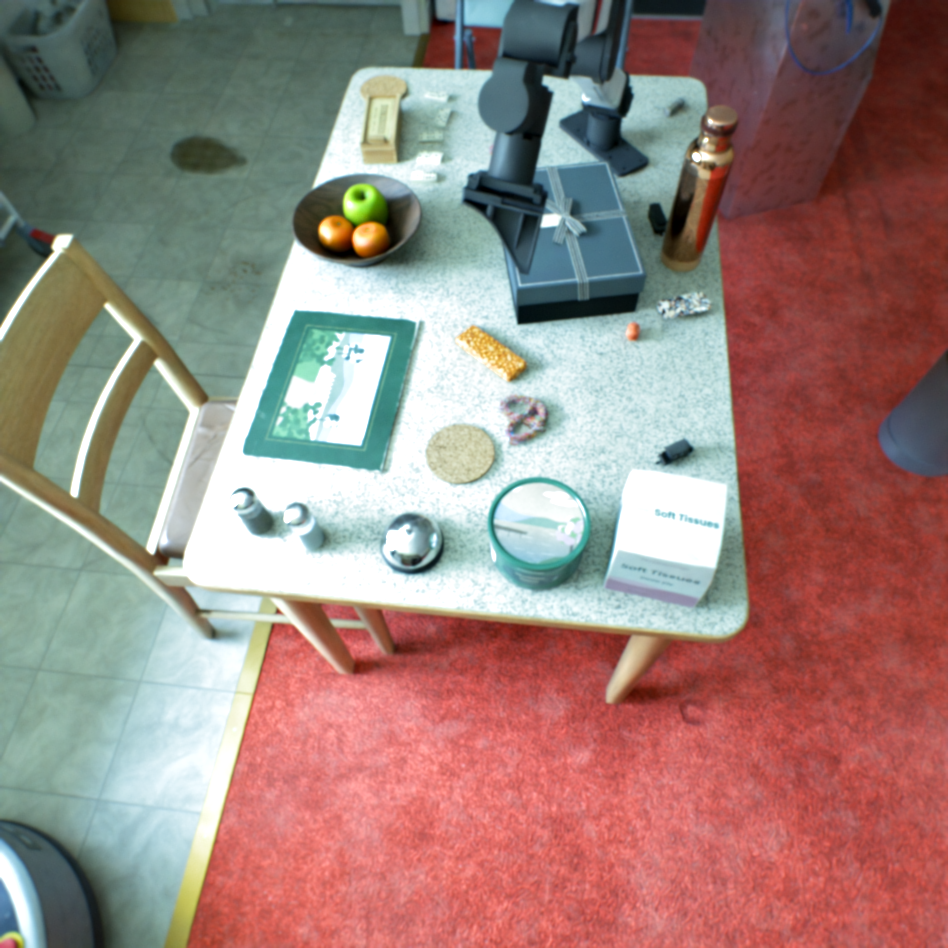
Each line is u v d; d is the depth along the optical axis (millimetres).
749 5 1913
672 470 976
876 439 1847
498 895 1360
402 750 1500
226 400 1404
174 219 2383
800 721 1501
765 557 1692
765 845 1387
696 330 1101
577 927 1330
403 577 910
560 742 1497
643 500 815
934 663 1552
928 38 2762
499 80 729
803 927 1317
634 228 1222
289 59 2849
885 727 1489
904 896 1336
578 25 800
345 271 1195
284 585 911
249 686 1577
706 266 1170
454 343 1106
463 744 1502
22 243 2350
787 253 2200
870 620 1605
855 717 1501
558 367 1074
